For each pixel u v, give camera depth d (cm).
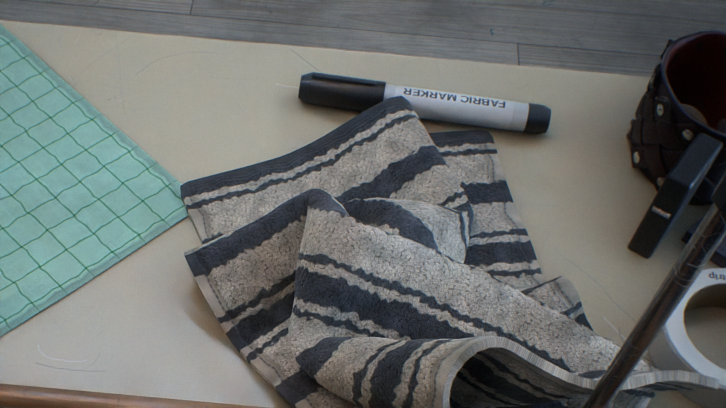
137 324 47.5
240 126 54.6
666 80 50.2
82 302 48.1
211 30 192.2
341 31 193.0
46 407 39.2
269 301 47.0
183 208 51.2
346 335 44.1
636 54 191.7
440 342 38.3
